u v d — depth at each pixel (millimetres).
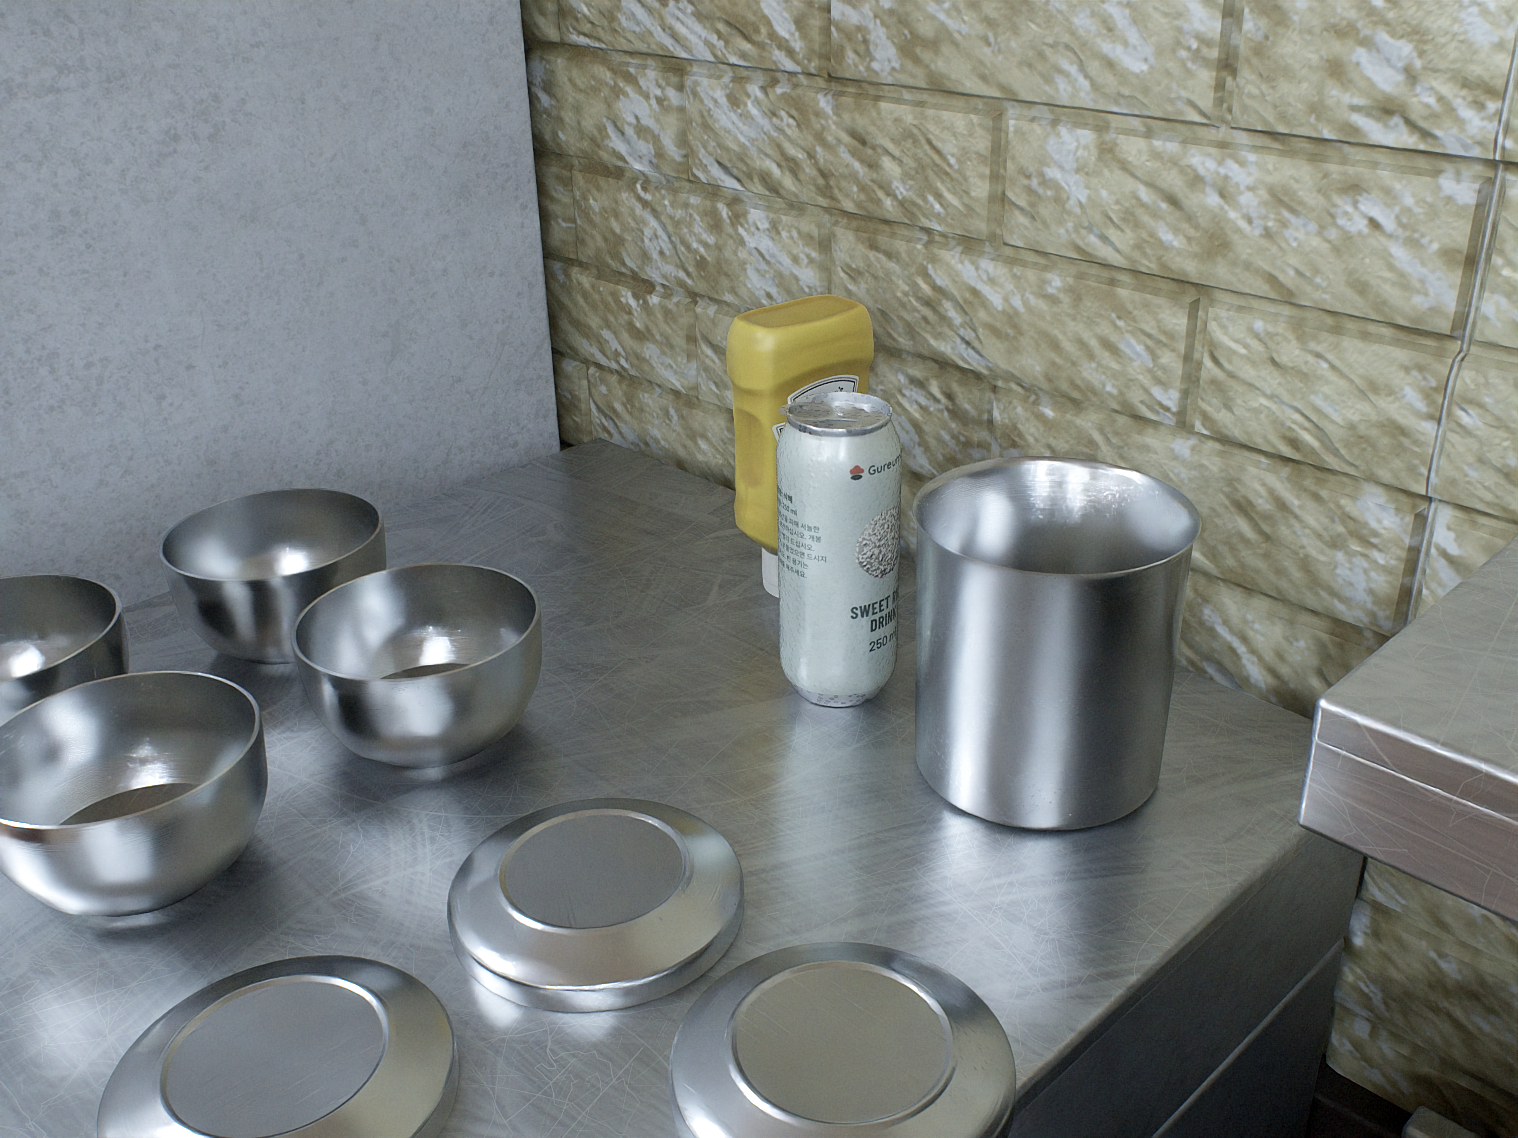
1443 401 579
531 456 968
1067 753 548
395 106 821
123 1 704
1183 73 612
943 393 766
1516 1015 647
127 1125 431
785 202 812
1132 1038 511
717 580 764
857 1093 431
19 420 730
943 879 544
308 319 824
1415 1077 697
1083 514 609
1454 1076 685
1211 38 599
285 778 613
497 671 591
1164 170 633
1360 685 321
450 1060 455
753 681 673
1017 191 691
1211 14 595
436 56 829
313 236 811
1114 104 641
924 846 562
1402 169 565
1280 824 569
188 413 791
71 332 735
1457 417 577
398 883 550
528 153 893
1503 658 329
